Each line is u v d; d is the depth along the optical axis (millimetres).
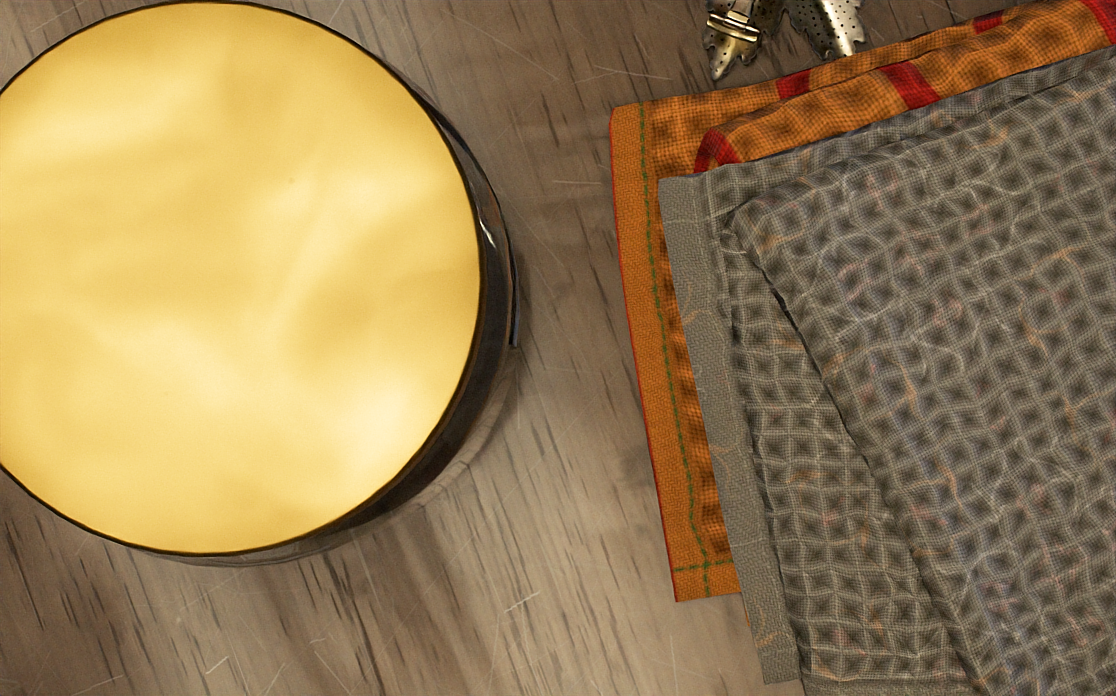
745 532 613
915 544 585
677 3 633
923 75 606
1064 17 607
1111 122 581
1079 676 592
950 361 587
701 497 627
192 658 629
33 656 630
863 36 628
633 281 628
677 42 633
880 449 585
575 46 633
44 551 630
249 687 629
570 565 629
